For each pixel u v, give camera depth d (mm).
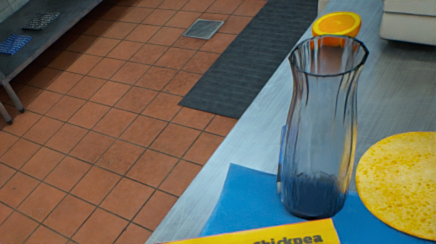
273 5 2459
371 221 472
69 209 1900
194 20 2608
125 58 2554
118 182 1918
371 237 461
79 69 2626
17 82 2749
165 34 2599
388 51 637
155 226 1707
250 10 2504
